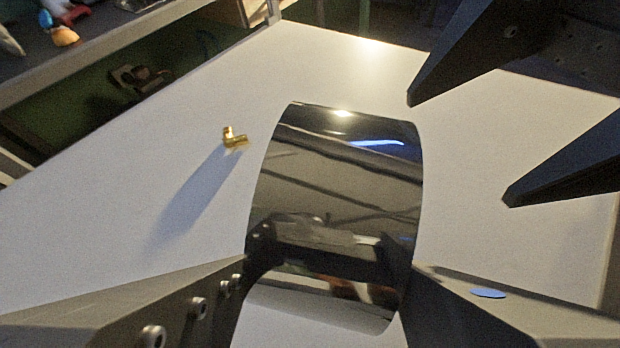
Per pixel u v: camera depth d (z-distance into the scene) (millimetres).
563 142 437
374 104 561
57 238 453
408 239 92
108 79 1182
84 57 653
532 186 96
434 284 72
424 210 395
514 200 102
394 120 125
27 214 498
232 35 1577
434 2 2033
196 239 416
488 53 145
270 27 879
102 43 668
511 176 410
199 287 76
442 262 345
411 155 103
